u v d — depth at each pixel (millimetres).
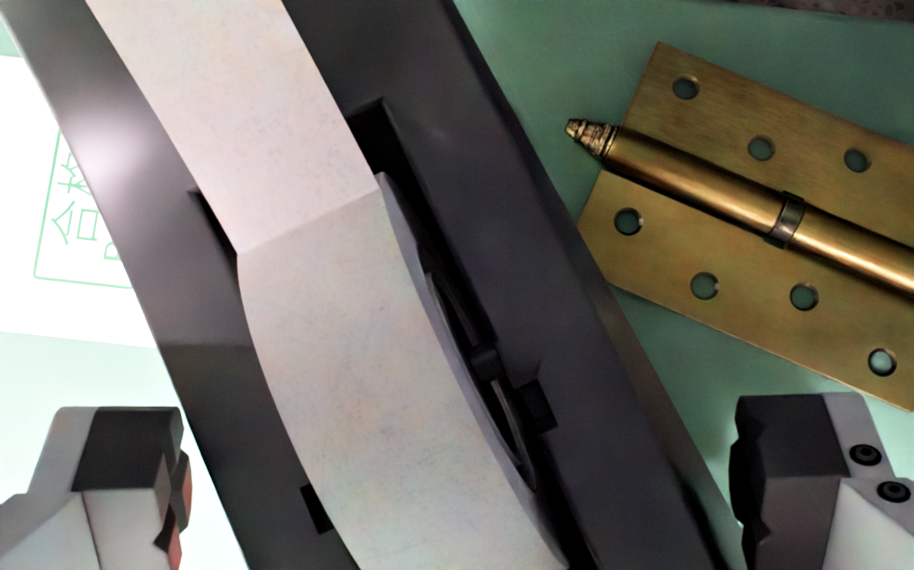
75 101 169
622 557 159
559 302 165
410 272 150
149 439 161
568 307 165
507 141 168
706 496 171
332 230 157
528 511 152
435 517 148
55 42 165
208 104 156
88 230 357
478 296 167
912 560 146
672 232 363
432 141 170
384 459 146
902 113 377
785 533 159
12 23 162
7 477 344
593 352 164
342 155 159
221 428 170
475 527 149
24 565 148
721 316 359
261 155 159
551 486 198
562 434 163
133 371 352
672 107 371
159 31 152
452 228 168
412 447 145
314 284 152
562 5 380
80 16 164
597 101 374
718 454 354
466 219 168
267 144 158
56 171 360
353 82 170
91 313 354
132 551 160
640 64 377
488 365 169
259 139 158
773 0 1275
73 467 157
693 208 364
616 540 160
